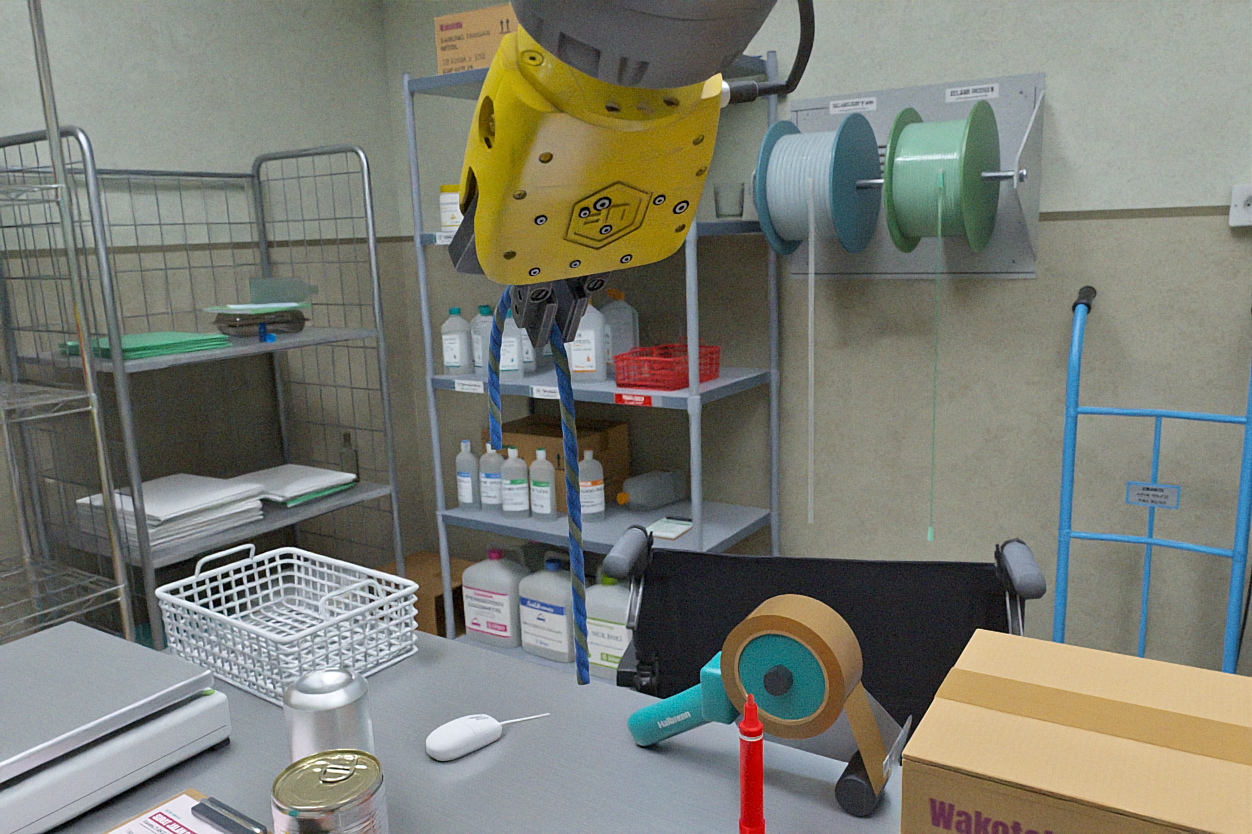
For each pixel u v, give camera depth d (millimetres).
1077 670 658
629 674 1365
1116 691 628
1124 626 2275
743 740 691
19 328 2277
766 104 2525
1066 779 532
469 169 403
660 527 2580
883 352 2475
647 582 1266
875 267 2441
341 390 3193
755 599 1233
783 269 2586
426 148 3216
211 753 899
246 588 1194
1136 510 2213
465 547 3474
